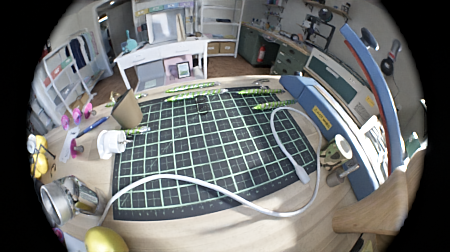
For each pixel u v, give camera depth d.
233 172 0.169
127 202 0.119
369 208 0.059
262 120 0.234
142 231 0.102
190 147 0.186
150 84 1.326
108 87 1.741
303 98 0.260
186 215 0.127
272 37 1.488
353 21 0.591
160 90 0.271
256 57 2.197
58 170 0.090
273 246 0.108
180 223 0.121
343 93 0.798
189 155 0.178
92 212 0.074
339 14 0.710
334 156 0.156
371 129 0.360
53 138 0.124
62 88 0.740
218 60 2.472
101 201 0.098
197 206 0.136
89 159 0.140
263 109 0.245
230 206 0.140
